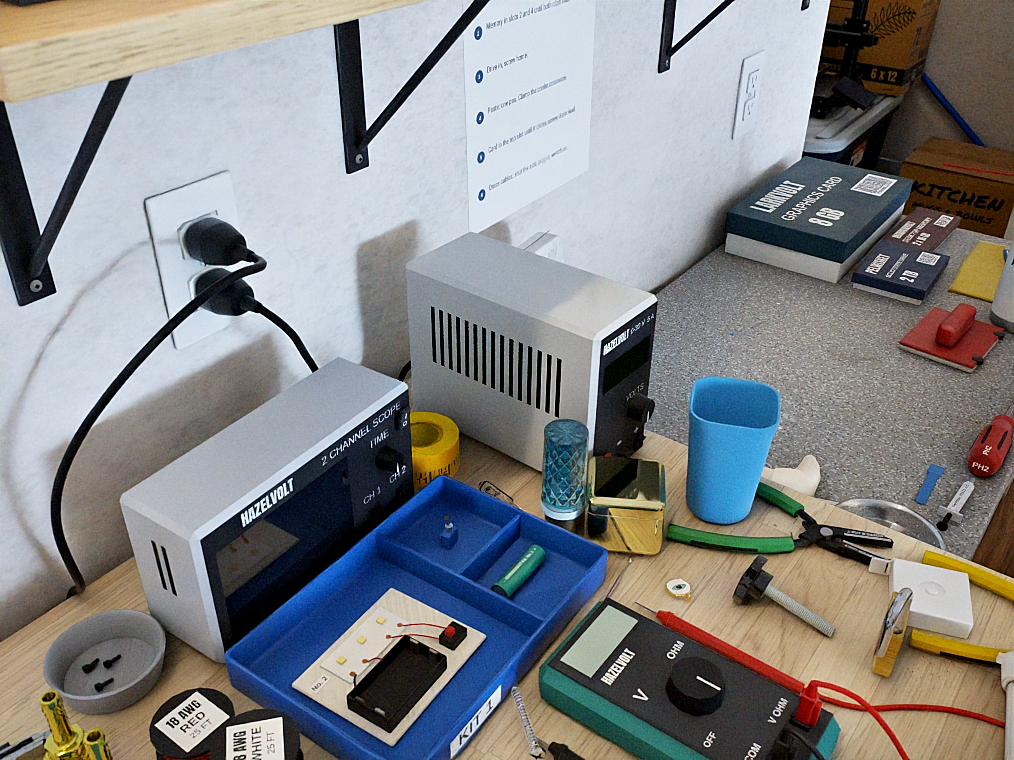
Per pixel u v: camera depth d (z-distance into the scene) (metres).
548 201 1.031
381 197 0.811
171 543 0.562
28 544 0.640
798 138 1.614
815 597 0.665
